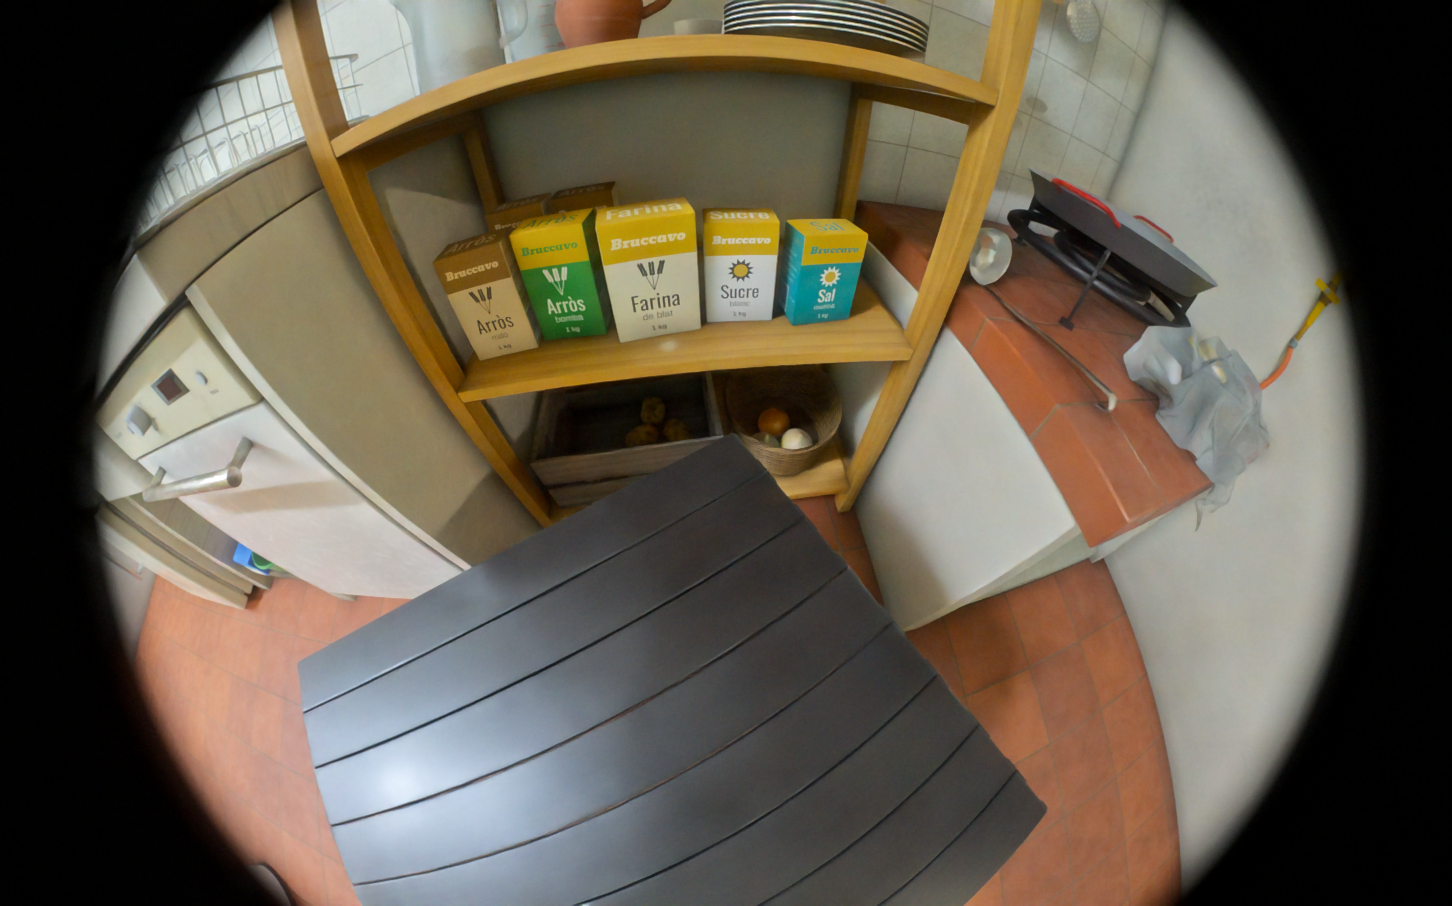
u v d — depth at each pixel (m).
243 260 0.130
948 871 0.168
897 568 0.700
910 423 0.618
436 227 0.422
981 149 0.275
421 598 0.312
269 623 0.593
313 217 0.198
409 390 0.395
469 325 0.440
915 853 0.185
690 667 0.294
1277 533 0.262
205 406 0.155
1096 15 0.203
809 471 0.834
